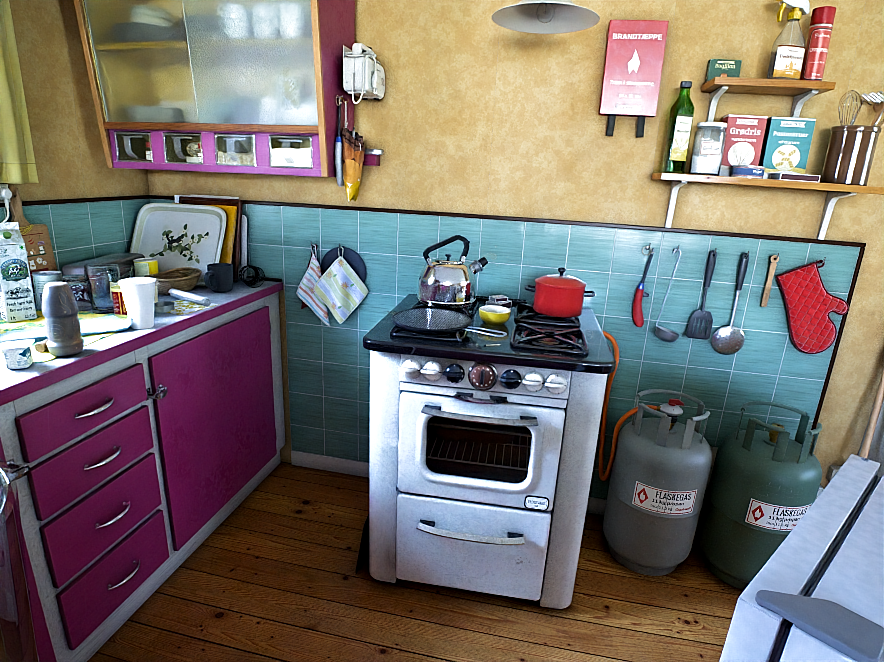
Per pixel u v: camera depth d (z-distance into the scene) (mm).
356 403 2131
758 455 1577
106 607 1306
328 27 1514
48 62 1582
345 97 1691
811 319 1661
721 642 1473
